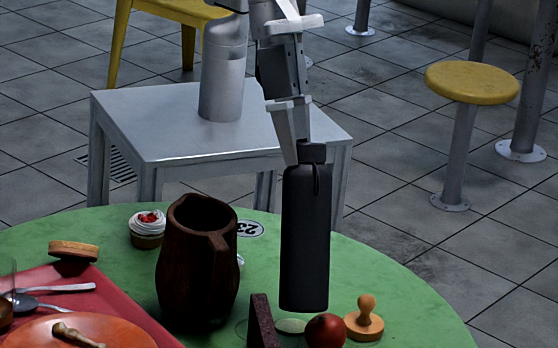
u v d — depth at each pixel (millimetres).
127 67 4780
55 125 4230
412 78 4970
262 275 2009
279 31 1692
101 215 2140
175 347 1763
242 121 2537
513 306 3435
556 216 3968
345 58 5105
